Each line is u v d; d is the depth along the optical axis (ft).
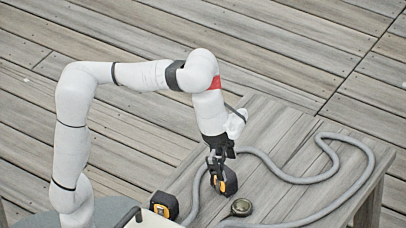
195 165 9.416
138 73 8.023
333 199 9.034
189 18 14.396
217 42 13.980
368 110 12.867
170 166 12.304
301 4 14.522
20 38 14.242
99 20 14.450
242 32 14.112
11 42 14.186
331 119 12.811
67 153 8.688
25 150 12.606
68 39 14.175
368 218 9.830
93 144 12.633
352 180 9.190
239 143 9.599
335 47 13.823
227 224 8.408
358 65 13.505
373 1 14.520
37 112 13.104
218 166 8.349
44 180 12.292
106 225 10.344
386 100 12.988
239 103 10.001
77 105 8.222
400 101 12.963
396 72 13.373
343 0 14.574
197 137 12.646
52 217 10.450
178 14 14.475
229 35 14.130
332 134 9.552
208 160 8.289
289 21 14.254
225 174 8.989
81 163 8.833
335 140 9.572
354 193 9.074
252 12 14.437
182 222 8.640
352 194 9.030
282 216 8.918
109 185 12.116
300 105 12.987
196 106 8.087
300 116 9.830
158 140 12.638
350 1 14.538
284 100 13.067
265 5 14.544
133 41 14.069
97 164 12.379
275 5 14.535
